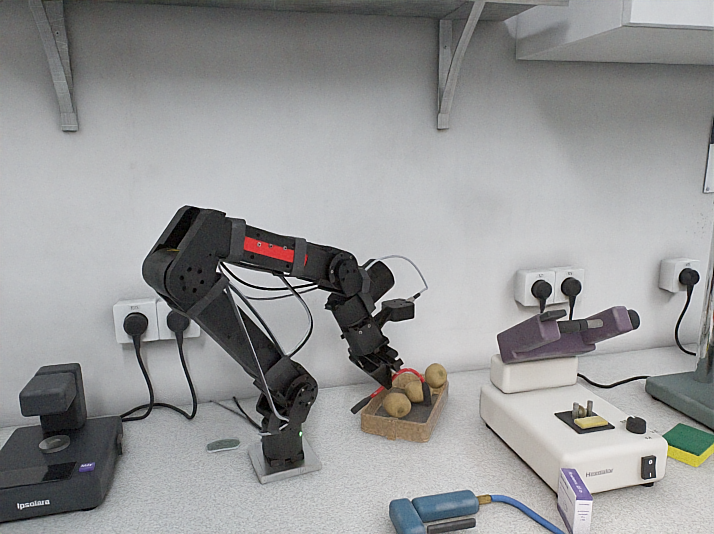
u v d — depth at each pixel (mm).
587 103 1106
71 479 707
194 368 1017
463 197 1081
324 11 925
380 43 978
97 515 711
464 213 1089
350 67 974
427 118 1029
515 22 1033
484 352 1168
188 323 940
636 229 1200
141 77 894
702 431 852
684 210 1221
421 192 1057
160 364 1000
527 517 694
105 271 943
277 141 969
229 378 1039
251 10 914
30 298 922
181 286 628
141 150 917
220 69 921
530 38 986
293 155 981
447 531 657
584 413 778
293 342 1056
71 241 919
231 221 680
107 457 768
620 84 1116
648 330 1267
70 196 904
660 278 1240
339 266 797
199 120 930
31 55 849
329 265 794
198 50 907
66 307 939
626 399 1014
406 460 825
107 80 882
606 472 716
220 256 738
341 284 806
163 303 939
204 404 1019
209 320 678
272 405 655
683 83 1152
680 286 1213
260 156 967
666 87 1144
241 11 911
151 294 970
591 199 1155
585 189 1147
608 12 791
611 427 762
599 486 719
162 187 937
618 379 1102
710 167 1209
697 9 776
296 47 944
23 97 858
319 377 1085
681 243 1239
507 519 691
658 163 1178
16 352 934
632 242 1205
